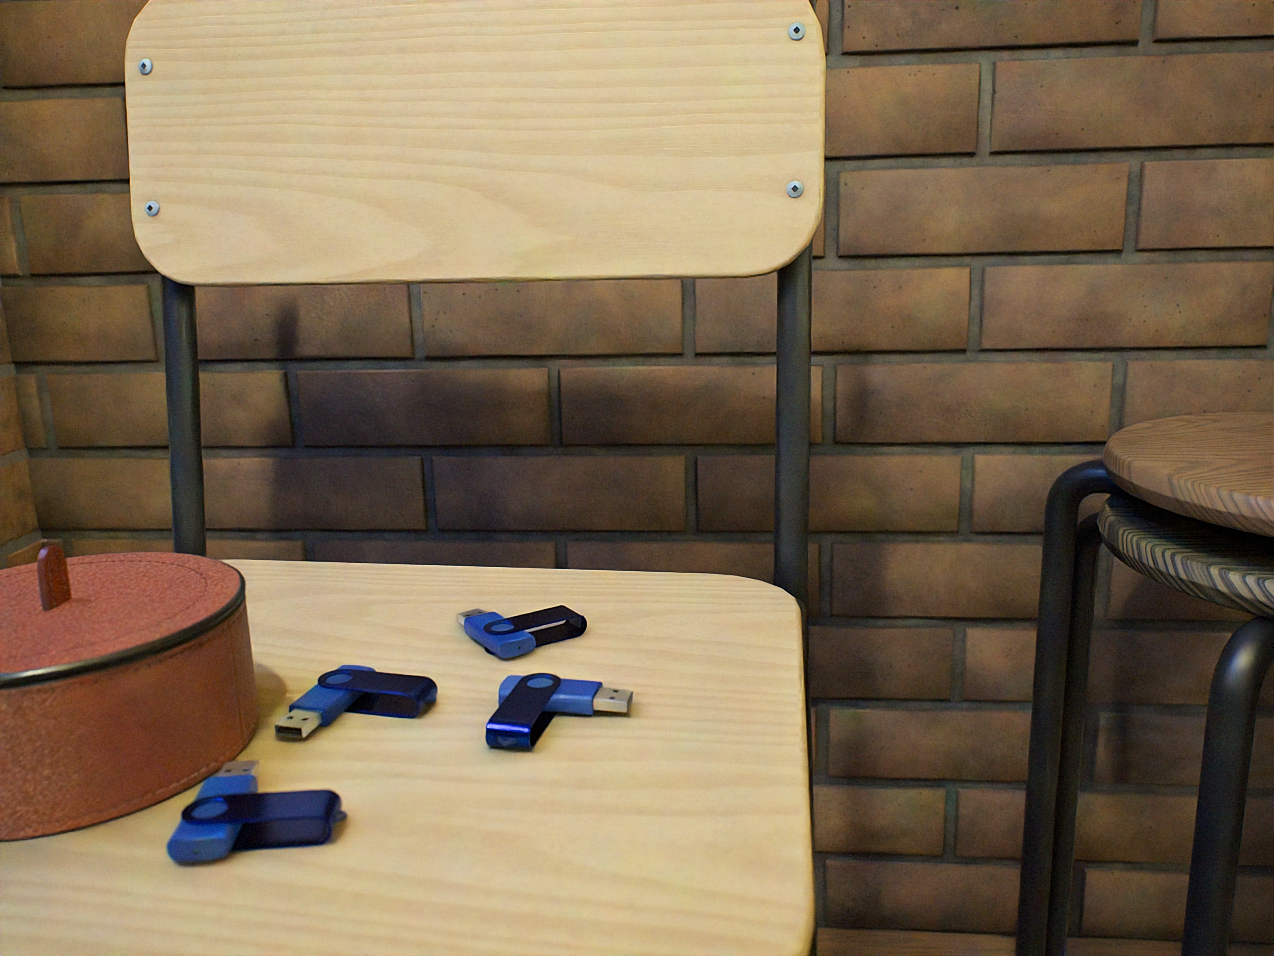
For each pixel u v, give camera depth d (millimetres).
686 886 317
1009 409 854
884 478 877
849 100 812
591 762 390
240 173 613
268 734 418
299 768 392
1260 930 938
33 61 865
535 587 577
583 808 360
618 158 576
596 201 580
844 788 946
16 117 877
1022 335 840
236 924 305
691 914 304
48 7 854
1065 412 850
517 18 578
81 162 880
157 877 328
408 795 371
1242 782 543
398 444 911
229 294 894
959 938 965
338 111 599
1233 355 832
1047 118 801
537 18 576
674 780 376
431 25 586
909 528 885
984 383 851
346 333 892
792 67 556
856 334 852
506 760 393
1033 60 795
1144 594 878
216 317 900
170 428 652
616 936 296
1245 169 796
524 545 921
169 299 643
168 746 369
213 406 919
